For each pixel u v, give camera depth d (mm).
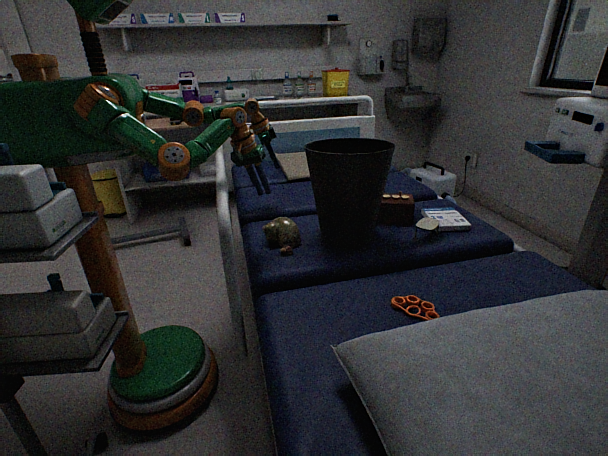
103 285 1098
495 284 883
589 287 861
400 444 441
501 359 489
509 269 941
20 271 2268
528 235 2510
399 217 1197
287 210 1360
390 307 815
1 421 1318
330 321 779
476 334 538
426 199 1473
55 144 838
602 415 411
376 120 3486
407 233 1145
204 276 2156
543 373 466
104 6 814
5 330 711
